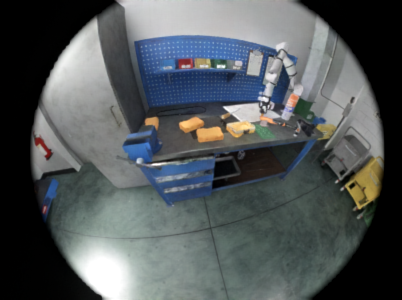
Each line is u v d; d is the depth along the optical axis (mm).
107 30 304
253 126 803
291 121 931
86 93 441
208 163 747
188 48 732
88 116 539
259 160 1445
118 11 306
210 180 927
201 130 669
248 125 738
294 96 777
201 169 780
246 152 1562
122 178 1066
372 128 851
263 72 983
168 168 694
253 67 914
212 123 807
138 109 880
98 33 254
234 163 1391
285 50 635
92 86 433
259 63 889
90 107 508
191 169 755
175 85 936
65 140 1072
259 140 686
